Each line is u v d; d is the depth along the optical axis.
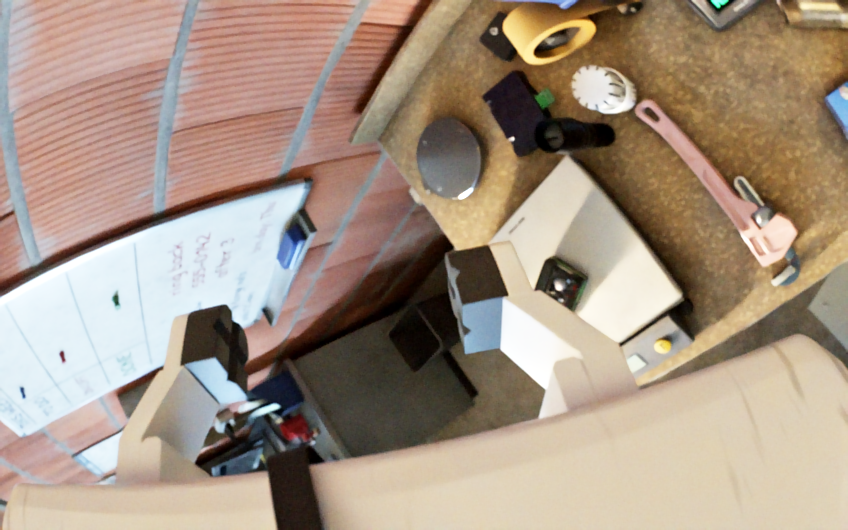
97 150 0.394
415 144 0.720
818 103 0.292
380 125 0.734
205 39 0.381
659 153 0.466
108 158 0.422
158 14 0.293
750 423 0.060
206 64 0.420
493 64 0.563
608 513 0.055
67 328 0.600
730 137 0.394
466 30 0.564
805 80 0.291
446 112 0.653
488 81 0.581
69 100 0.290
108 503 0.056
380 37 0.576
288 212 0.863
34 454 0.824
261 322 1.332
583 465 0.059
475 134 0.617
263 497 0.059
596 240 0.526
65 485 0.059
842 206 0.319
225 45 0.413
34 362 0.568
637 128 0.471
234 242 0.823
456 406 2.068
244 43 0.431
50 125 0.291
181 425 0.085
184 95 0.440
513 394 2.022
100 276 0.582
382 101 0.671
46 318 0.525
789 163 0.353
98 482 1.450
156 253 0.663
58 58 0.226
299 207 0.868
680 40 0.379
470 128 0.617
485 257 0.097
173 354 0.086
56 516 0.052
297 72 0.547
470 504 0.057
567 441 0.062
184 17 0.328
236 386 0.095
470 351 0.103
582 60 0.477
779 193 0.377
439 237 1.680
